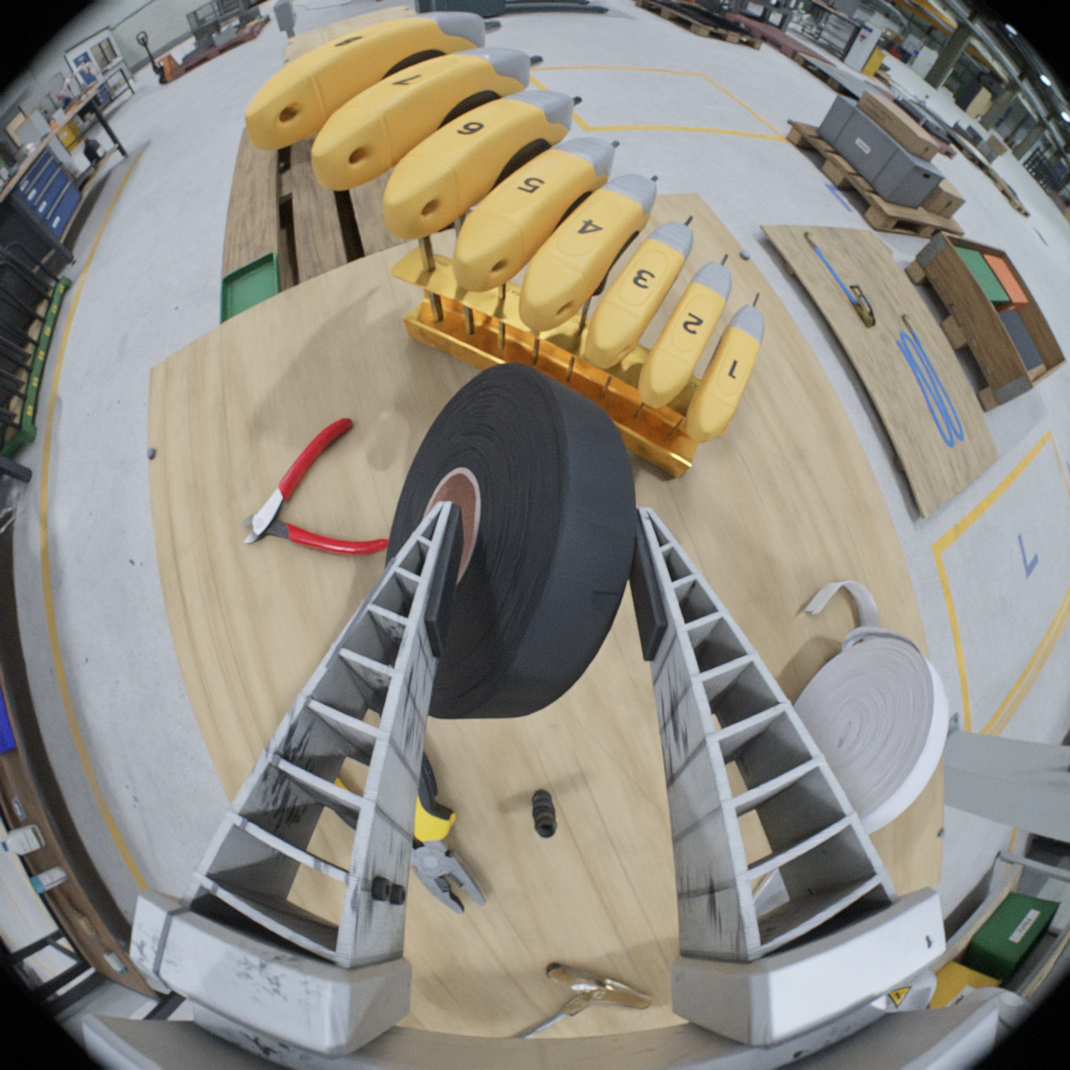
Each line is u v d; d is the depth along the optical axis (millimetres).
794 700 320
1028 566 1129
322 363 354
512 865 286
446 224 149
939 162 1949
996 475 1192
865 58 2166
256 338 357
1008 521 1157
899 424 1110
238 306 655
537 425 87
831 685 290
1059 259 2403
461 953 264
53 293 1088
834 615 335
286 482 318
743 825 298
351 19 545
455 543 88
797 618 333
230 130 1395
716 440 358
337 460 338
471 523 131
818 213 1373
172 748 879
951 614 1065
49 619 896
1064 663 1058
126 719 876
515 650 76
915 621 338
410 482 140
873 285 1232
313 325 361
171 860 792
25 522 946
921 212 1333
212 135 1395
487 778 300
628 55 1641
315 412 345
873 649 267
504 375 104
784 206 1355
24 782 558
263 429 340
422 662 68
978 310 1055
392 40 95
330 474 336
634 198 170
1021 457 1234
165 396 342
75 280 1175
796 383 375
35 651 863
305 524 328
